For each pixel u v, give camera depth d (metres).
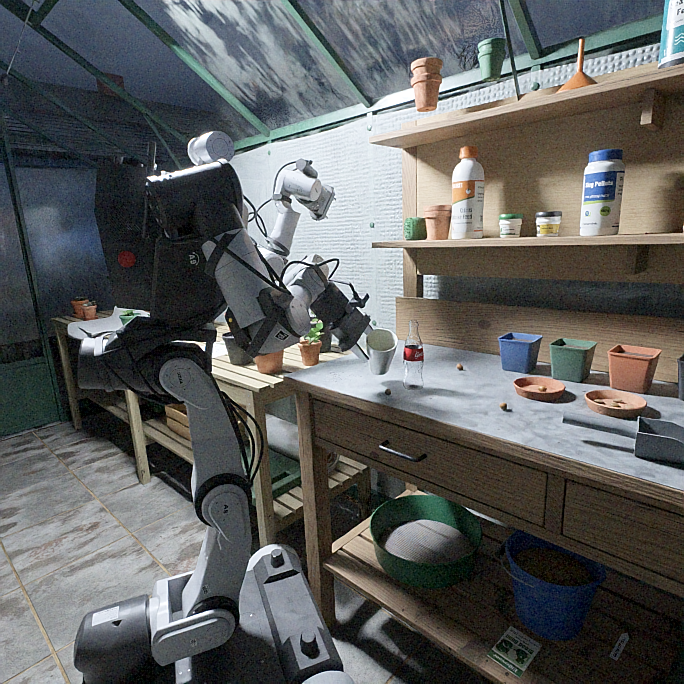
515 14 1.182
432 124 1.246
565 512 0.837
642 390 1.040
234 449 1.130
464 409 1.002
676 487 0.676
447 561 1.385
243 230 0.817
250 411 1.514
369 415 1.141
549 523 0.862
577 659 1.068
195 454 1.096
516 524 0.912
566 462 0.780
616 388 1.078
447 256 1.486
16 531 2.079
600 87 0.963
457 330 1.491
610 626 1.137
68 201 5.370
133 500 2.286
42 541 1.999
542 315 1.290
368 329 1.176
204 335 1.034
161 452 2.793
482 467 0.942
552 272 1.268
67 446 2.934
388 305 7.988
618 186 1.028
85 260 5.585
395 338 1.142
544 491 0.857
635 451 0.761
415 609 1.214
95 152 5.423
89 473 2.575
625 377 1.056
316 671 1.148
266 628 1.302
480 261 1.409
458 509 1.515
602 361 1.205
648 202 1.084
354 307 1.140
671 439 0.723
